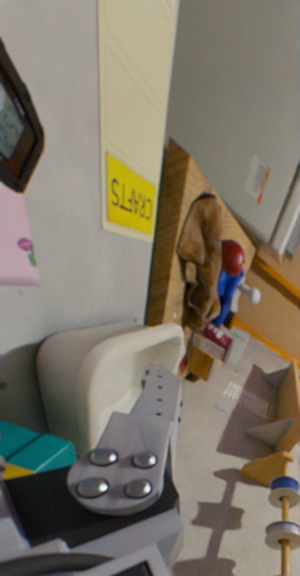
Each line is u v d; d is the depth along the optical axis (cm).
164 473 6.9
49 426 27.1
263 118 70.7
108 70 17.2
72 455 22.5
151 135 23.4
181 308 45.5
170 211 31.1
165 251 33.9
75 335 23.6
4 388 20.5
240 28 61.2
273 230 88.5
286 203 83.0
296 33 61.4
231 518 45.5
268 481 57.4
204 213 34.5
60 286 21.3
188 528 39.0
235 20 60.5
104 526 5.5
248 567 40.2
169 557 6.4
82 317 25.3
